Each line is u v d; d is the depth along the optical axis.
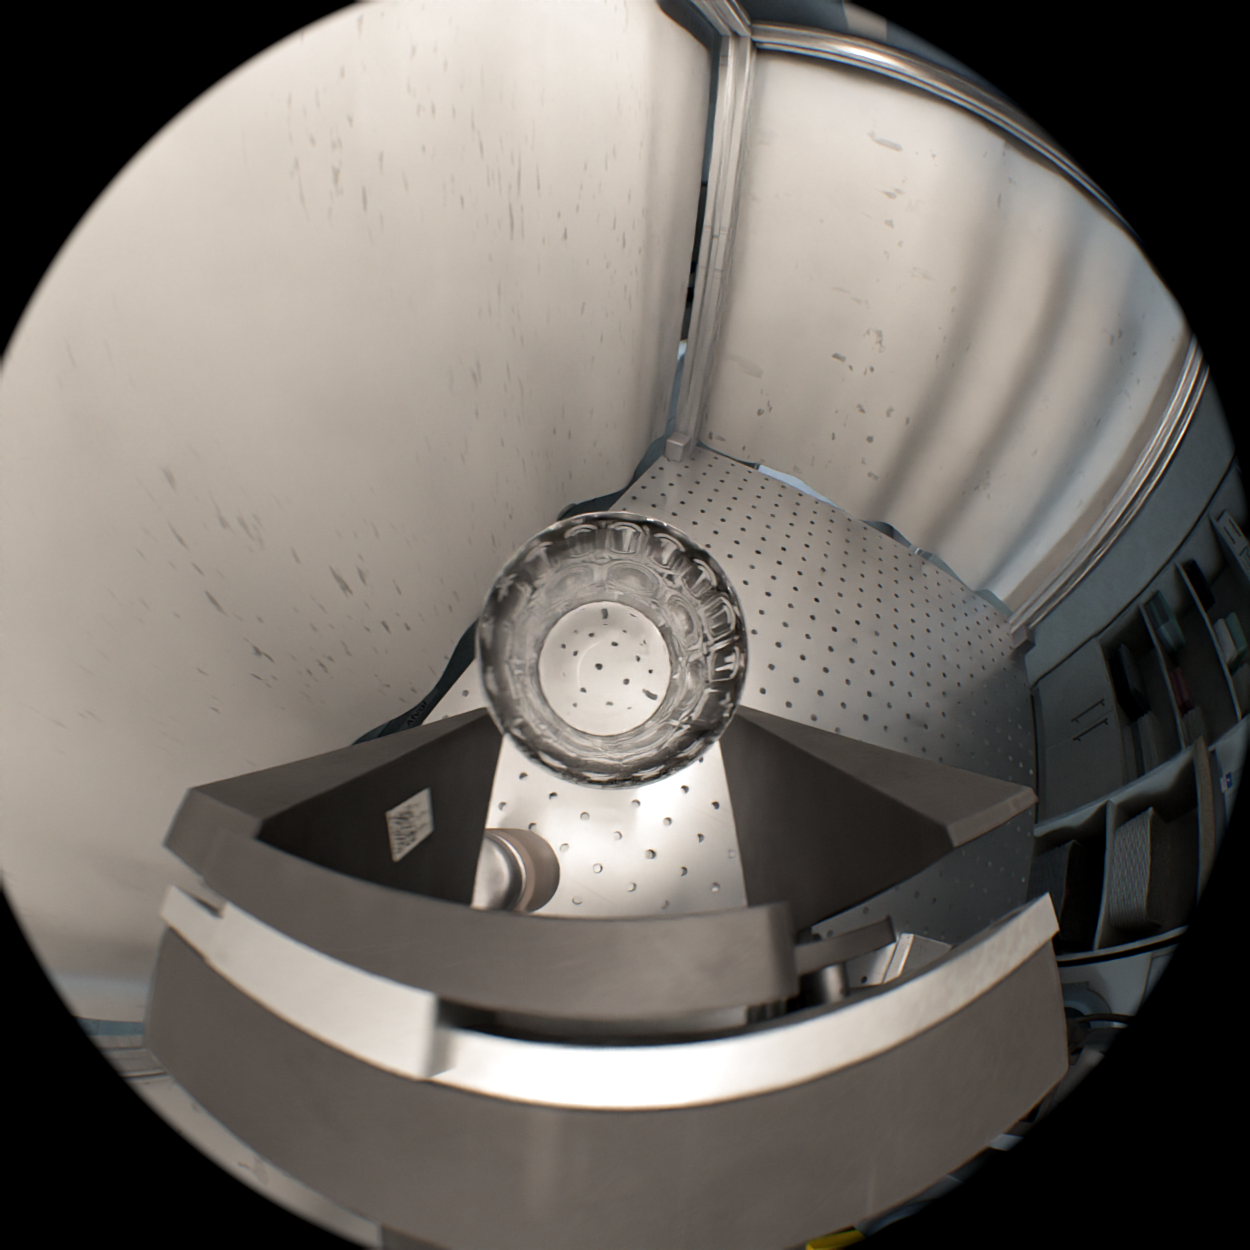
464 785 0.087
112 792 0.063
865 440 0.364
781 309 0.311
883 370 0.293
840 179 0.160
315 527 0.139
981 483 0.304
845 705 0.286
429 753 0.071
